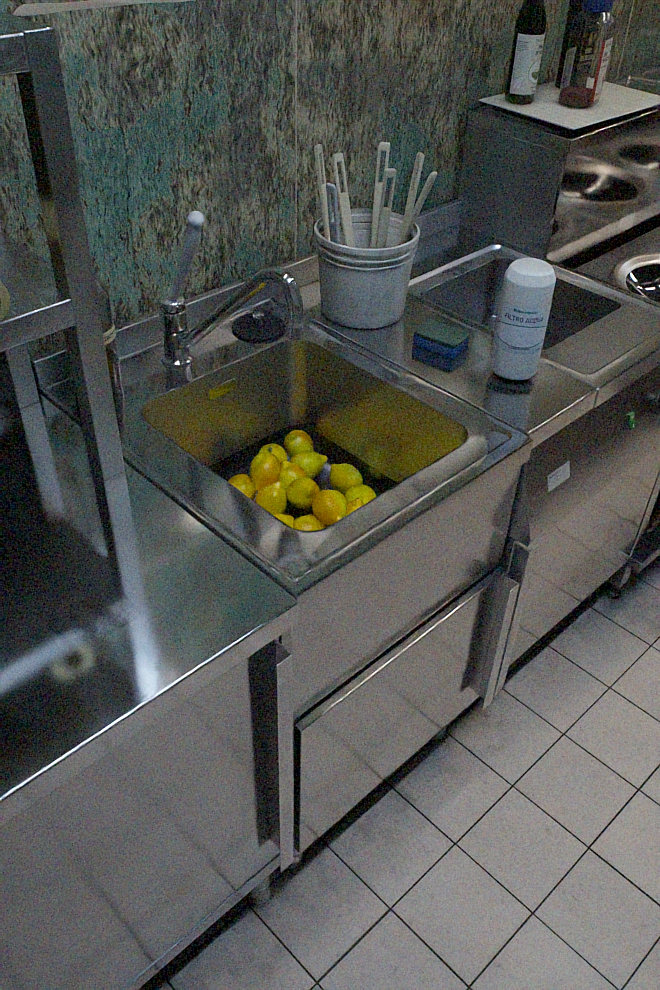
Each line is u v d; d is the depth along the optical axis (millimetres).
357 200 1910
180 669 1061
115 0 1316
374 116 1822
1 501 1296
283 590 1170
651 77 2182
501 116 1978
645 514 2158
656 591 2394
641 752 1989
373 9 1680
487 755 1973
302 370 1754
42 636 1095
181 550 1225
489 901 1713
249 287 1347
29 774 943
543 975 1607
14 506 1288
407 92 1857
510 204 2040
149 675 1052
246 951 1626
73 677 1047
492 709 2072
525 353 1536
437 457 1578
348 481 1712
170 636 1101
